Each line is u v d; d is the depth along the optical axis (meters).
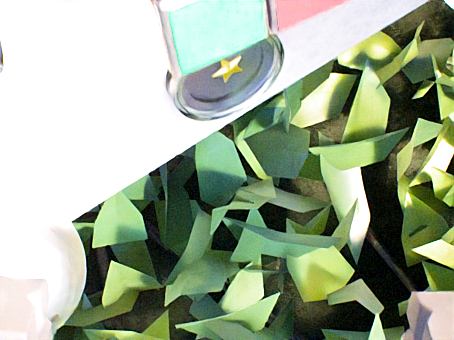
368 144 0.514
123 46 0.224
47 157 0.243
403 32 0.665
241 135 0.555
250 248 0.469
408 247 0.531
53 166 0.248
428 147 0.616
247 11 0.143
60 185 0.256
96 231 0.465
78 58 0.219
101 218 0.458
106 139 0.250
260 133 0.527
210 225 0.467
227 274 0.447
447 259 0.455
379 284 0.581
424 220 0.522
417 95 0.505
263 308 0.426
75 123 0.238
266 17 0.147
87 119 0.239
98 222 0.458
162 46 0.144
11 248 0.215
